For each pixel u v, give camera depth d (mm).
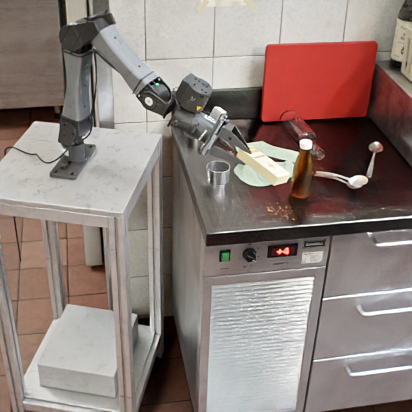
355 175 1916
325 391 2126
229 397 2072
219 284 1818
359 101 2191
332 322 1968
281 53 2057
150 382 2476
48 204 1761
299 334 1977
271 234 1701
